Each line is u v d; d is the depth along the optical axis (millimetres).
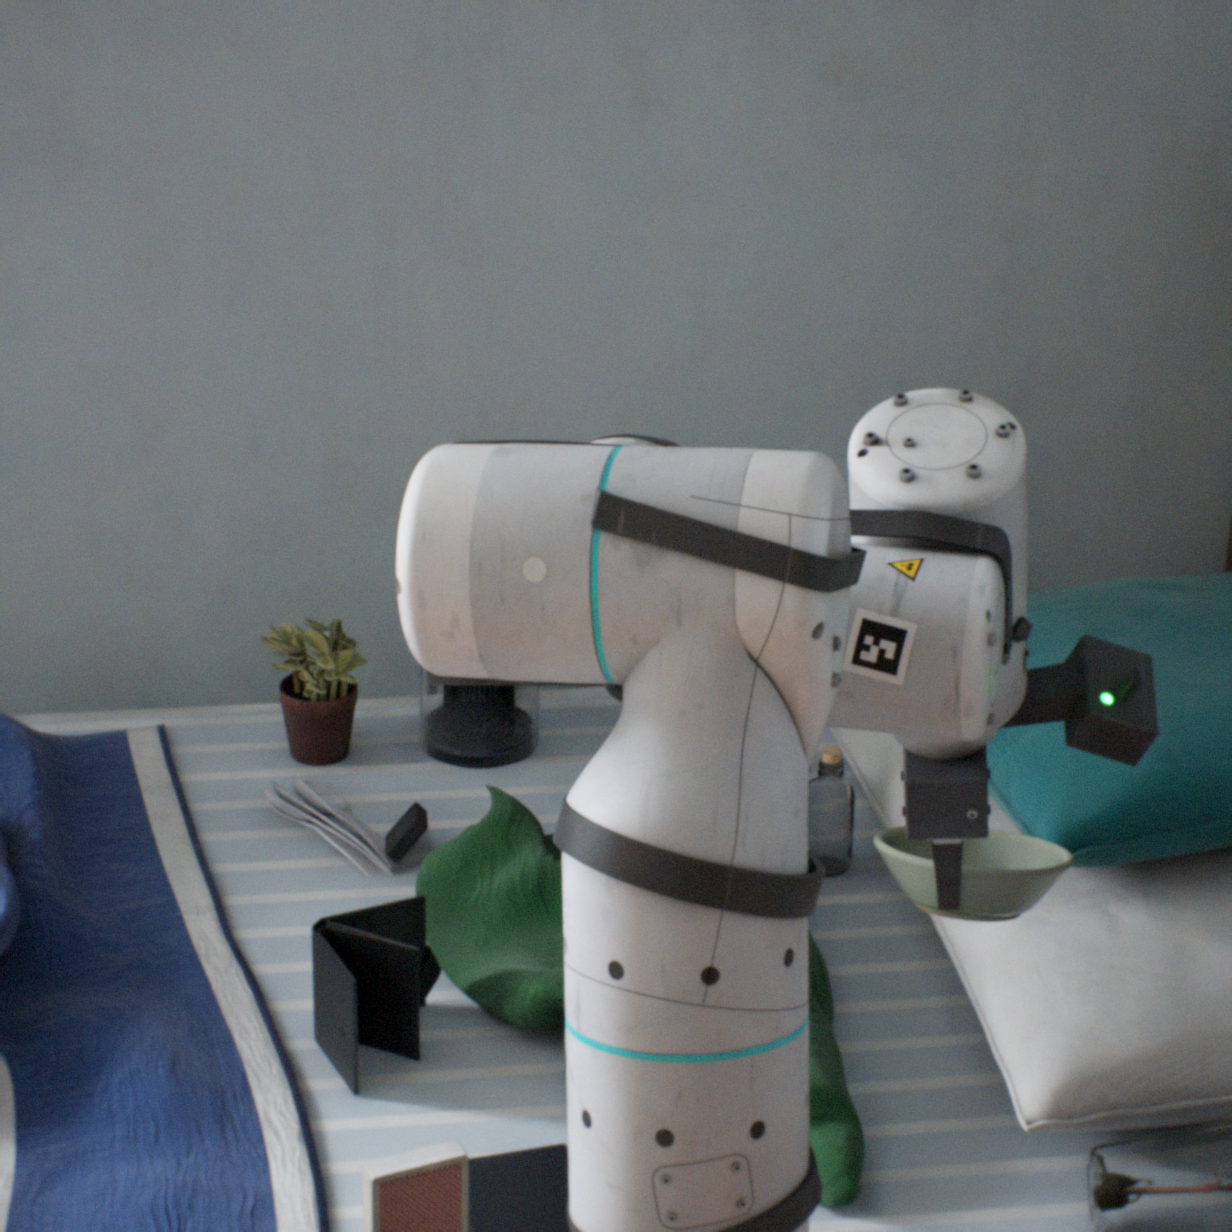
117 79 2474
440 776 2491
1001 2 2565
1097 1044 1998
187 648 2694
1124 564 2806
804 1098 1302
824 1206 1968
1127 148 2637
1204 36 2606
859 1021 2173
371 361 2609
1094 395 2730
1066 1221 1968
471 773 2497
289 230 2550
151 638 2685
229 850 2371
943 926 2189
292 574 2680
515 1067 2111
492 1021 2161
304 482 2646
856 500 1682
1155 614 2248
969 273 2663
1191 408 2750
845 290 2651
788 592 1231
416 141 2535
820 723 1273
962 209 2637
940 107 2595
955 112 2599
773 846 1256
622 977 1261
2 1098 2045
